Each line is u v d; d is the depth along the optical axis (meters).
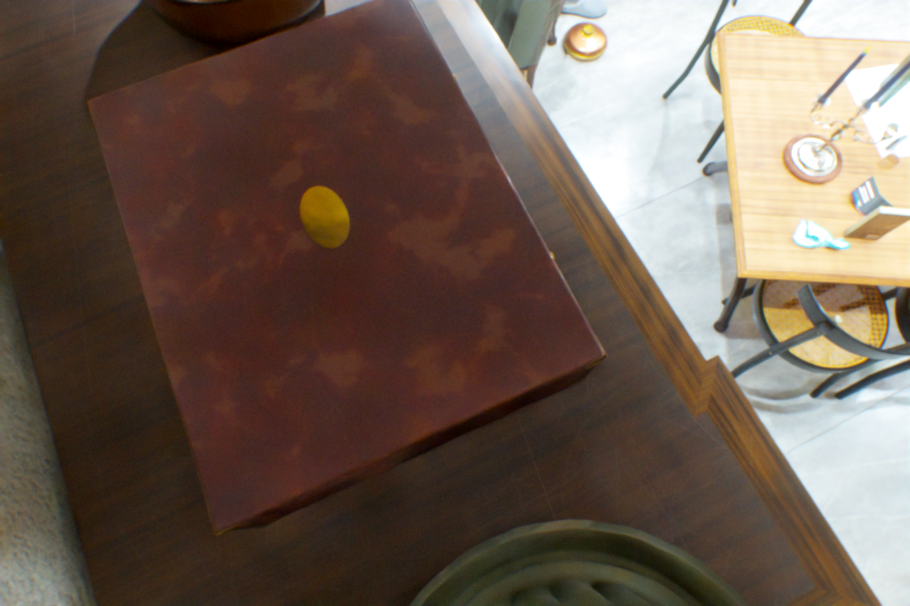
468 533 0.436
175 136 0.443
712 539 0.433
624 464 0.450
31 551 0.415
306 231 0.416
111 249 0.514
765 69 1.900
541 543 0.420
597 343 0.388
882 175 1.772
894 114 1.839
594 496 0.443
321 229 0.416
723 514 0.438
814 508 0.439
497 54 0.575
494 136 0.545
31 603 0.394
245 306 0.399
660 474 0.448
